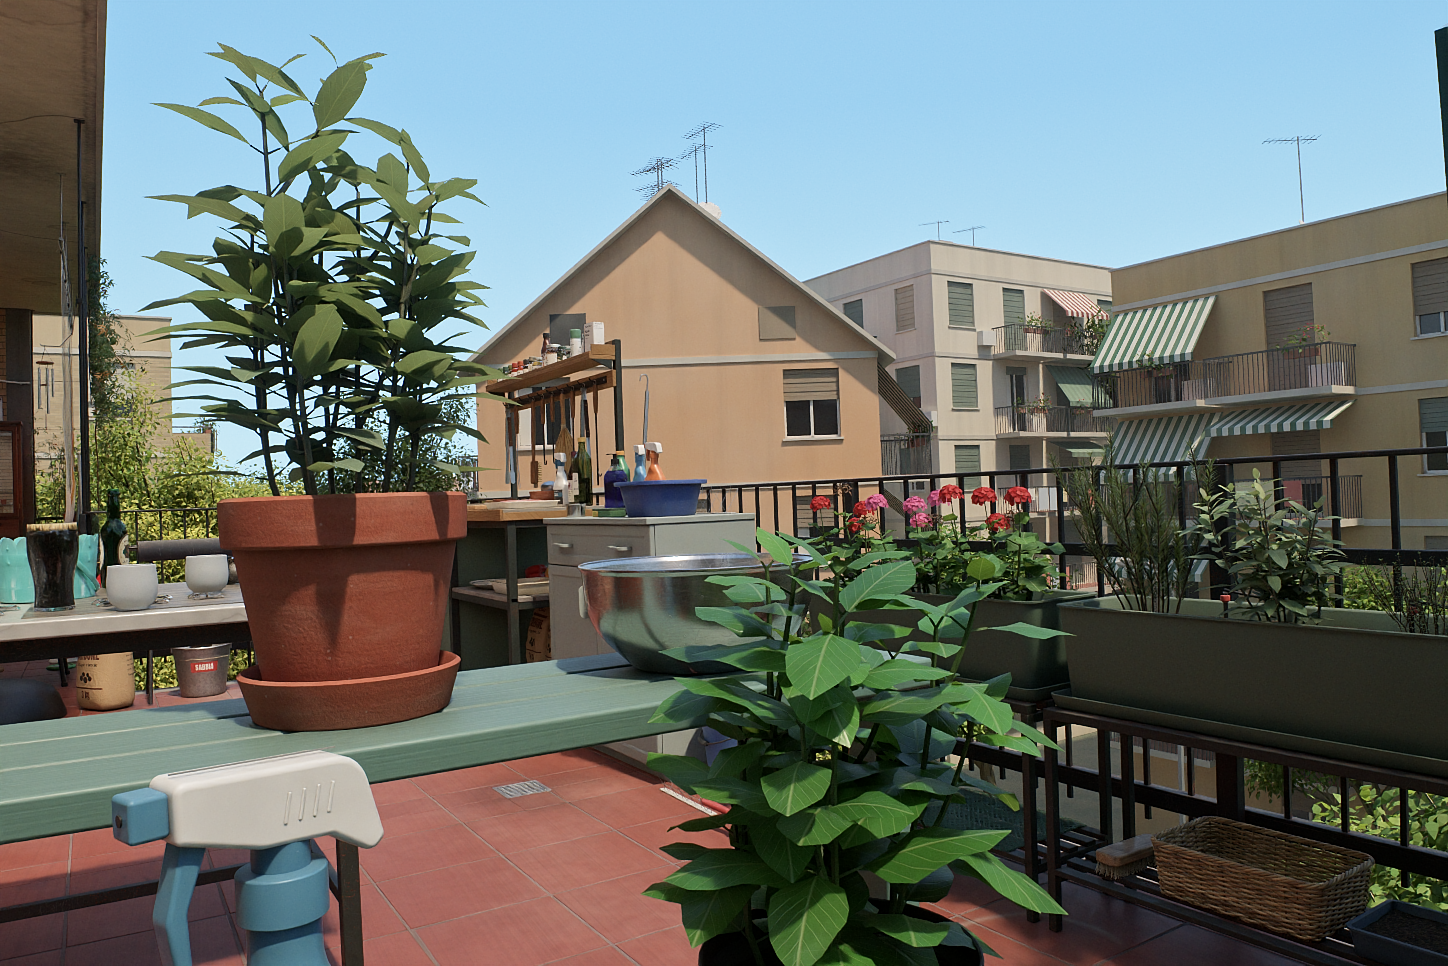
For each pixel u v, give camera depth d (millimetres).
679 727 595
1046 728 2049
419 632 569
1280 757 1636
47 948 2085
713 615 511
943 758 2830
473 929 2159
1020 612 2143
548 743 550
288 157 558
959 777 533
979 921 2108
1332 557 1909
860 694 670
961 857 496
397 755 507
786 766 486
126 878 2500
